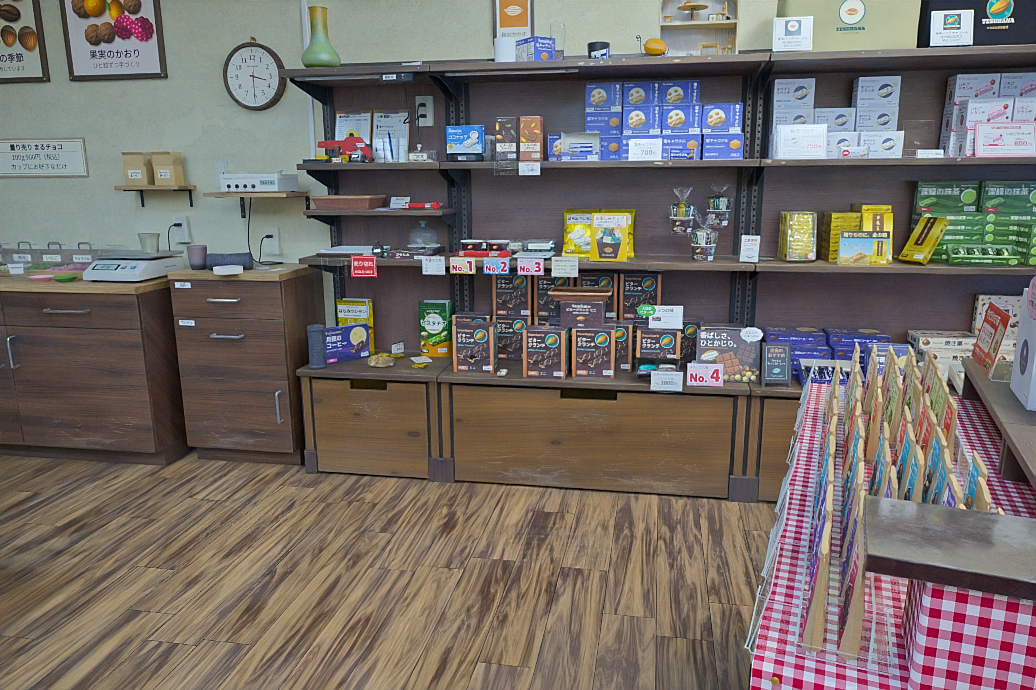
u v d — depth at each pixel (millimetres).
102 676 1902
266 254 3471
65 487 3075
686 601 2223
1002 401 1443
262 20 3237
